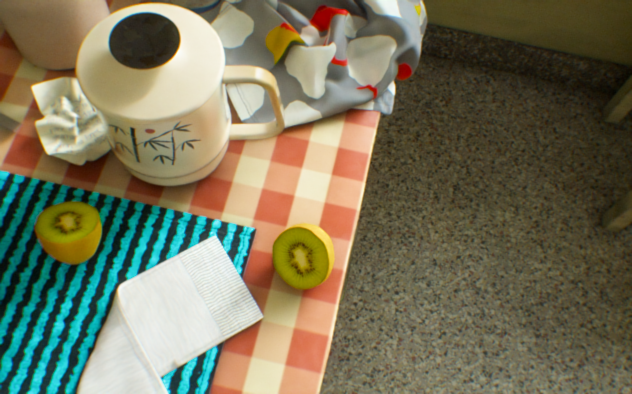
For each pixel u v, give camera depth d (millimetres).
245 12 555
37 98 508
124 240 474
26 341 440
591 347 1259
